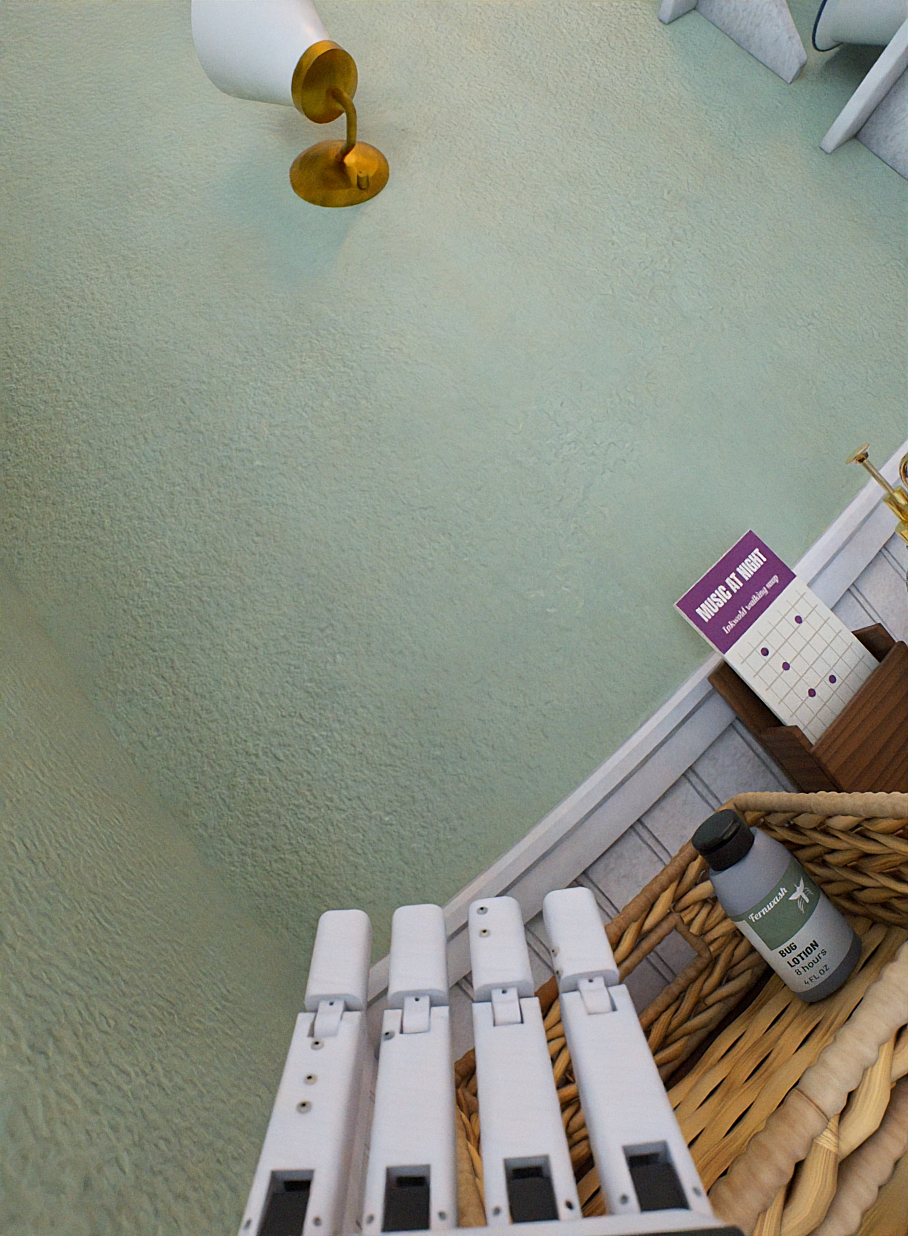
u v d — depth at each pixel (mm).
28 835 285
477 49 687
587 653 521
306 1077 107
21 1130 168
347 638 516
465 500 545
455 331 583
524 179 635
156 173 622
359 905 471
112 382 560
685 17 719
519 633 522
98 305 580
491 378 573
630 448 563
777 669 438
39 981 219
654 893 372
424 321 584
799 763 420
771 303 613
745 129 676
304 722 500
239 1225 209
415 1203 83
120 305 580
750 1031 324
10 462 539
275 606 519
